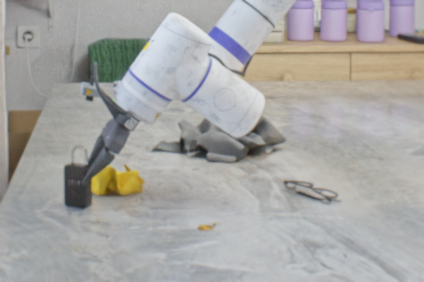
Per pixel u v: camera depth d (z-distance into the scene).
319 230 1.808
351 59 3.464
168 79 1.891
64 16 3.886
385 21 3.918
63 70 3.905
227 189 2.071
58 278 1.579
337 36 3.536
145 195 2.030
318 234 1.786
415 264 1.635
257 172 2.202
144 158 2.327
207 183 2.116
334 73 3.467
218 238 1.766
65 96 3.089
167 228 1.822
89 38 3.896
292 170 2.217
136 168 2.239
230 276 1.585
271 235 1.781
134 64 1.923
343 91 3.155
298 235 1.781
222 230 1.809
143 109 1.897
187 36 1.883
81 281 1.566
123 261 1.653
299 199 1.998
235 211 1.922
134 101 1.895
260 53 3.455
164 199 2.002
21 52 3.895
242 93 1.931
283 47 3.442
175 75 1.893
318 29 3.806
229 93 1.919
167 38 1.891
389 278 1.574
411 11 3.641
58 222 1.859
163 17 3.896
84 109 2.891
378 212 1.912
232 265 1.633
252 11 2.069
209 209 1.935
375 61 3.466
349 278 1.575
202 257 1.671
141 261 1.653
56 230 1.813
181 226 1.833
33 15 3.883
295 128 2.635
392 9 3.654
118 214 1.906
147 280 1.569
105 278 1.578
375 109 2.876
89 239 1.763
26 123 3.896
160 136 2.549
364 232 1.796
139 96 1.893
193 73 1.898
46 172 2.208
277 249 1.708
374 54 3.464
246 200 1.993
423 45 3.454
